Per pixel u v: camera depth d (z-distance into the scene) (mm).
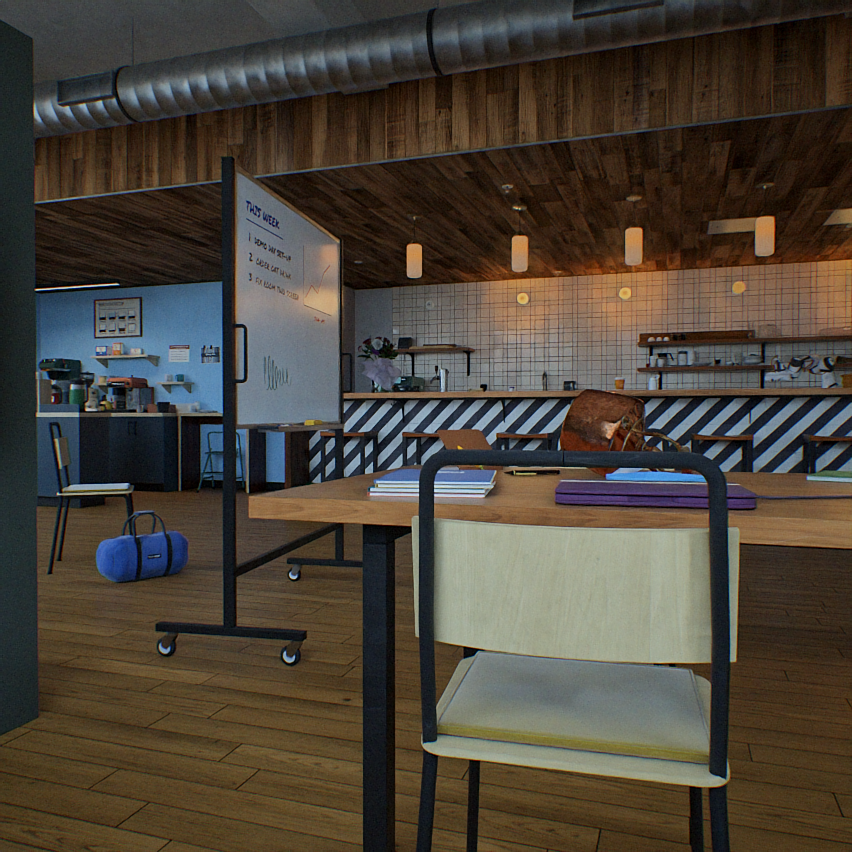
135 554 3991
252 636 2692
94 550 4961
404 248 7364
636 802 1735
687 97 4232
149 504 7505
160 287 9385
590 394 1781
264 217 2996
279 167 5086
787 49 4064
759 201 5734
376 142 4852
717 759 920
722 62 4172
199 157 5290
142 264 8144
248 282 2853
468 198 5662
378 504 1330
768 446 5668
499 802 1736
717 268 8283
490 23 3589
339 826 1635
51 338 9963
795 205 5857
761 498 1374
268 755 1975
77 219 6274
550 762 965
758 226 5245
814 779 1844
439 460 949
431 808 1017
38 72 5142
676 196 5597
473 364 9206
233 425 2709
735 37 4148
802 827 1630
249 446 8573
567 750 994
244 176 2816
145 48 4805
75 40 4702
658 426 5925
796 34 4048
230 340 2697
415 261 6058
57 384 9649
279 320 3149
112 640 2982
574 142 4500
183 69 4156
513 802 1736
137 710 2276
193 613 3388
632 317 8585
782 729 2138
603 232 6709
